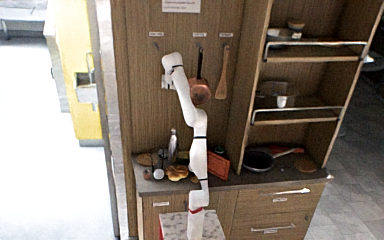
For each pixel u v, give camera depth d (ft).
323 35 7.779
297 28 7.228
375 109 18.610
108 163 9.210
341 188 13.566
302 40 7.590
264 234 9.487
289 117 7.775
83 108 13.359
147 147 8.660
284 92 7.681
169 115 8.239
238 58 7.643
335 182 13.819
